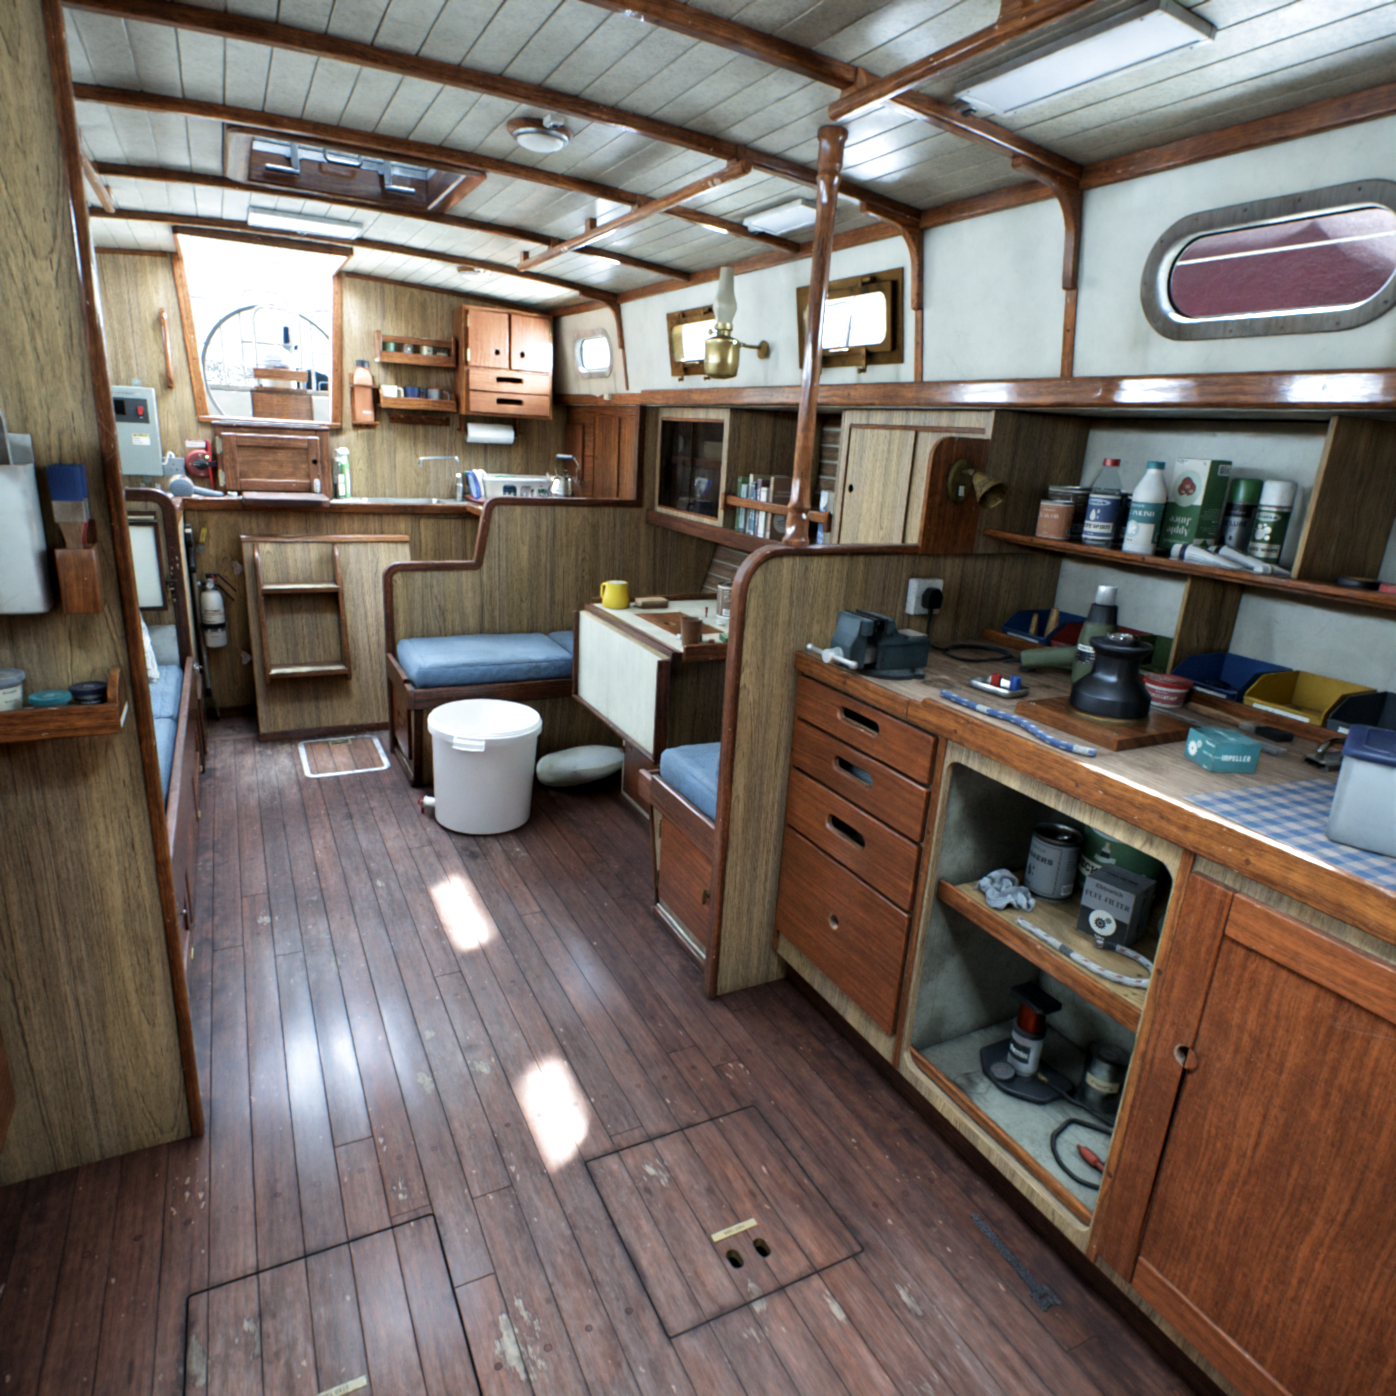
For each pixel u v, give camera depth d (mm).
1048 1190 1525
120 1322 1343
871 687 1777
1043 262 1843
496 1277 1450
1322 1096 1080
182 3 1388
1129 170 1618
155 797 1486
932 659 2019
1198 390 1591
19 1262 1426
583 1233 1538
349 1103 1795
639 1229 1553
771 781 2095
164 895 1537
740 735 2015
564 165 2117
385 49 1525
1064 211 1739
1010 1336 1405
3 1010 1480
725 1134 1776
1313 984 1078
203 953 2253
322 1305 1388
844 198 2019
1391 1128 1015
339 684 3856
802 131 1736
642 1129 1775
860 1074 1967
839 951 1960
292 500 3690
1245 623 1916
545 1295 1425
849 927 1918
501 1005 2124
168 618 3145
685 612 3189
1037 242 1845
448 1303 1403
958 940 1816
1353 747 1120
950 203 2011
